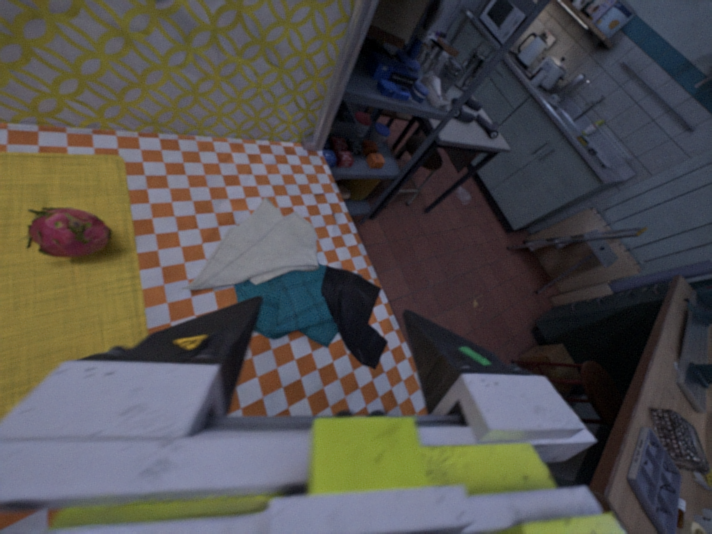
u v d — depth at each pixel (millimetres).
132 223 420
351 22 460
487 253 2157
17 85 369
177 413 63
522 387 95
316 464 52
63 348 321
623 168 2021
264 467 57
